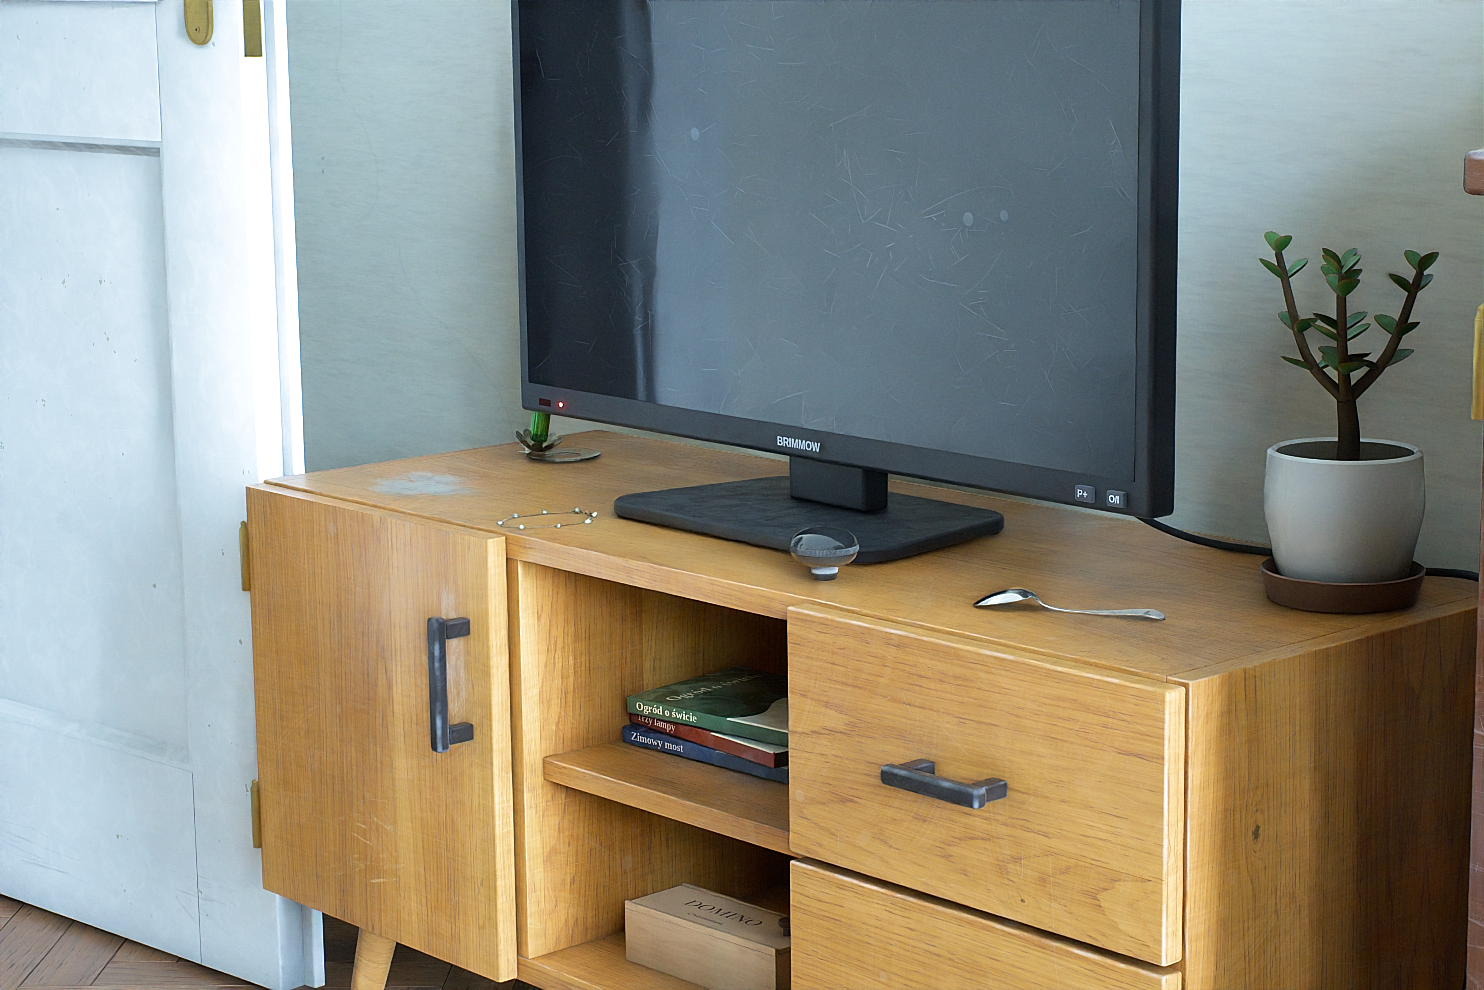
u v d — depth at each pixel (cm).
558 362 258.8
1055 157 212.2
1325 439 212.9
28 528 304.4
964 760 200.1
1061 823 194.2
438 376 310.0
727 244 240.0
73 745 302.0
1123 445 210.9
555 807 243.2
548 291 258.6
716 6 237.3
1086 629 201.7
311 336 326.3
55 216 293.3
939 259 222.2
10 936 304.1
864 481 235.9
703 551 229.3
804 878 213.6
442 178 304.9
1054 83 211.3
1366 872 202.5
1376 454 212.0
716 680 248.6
